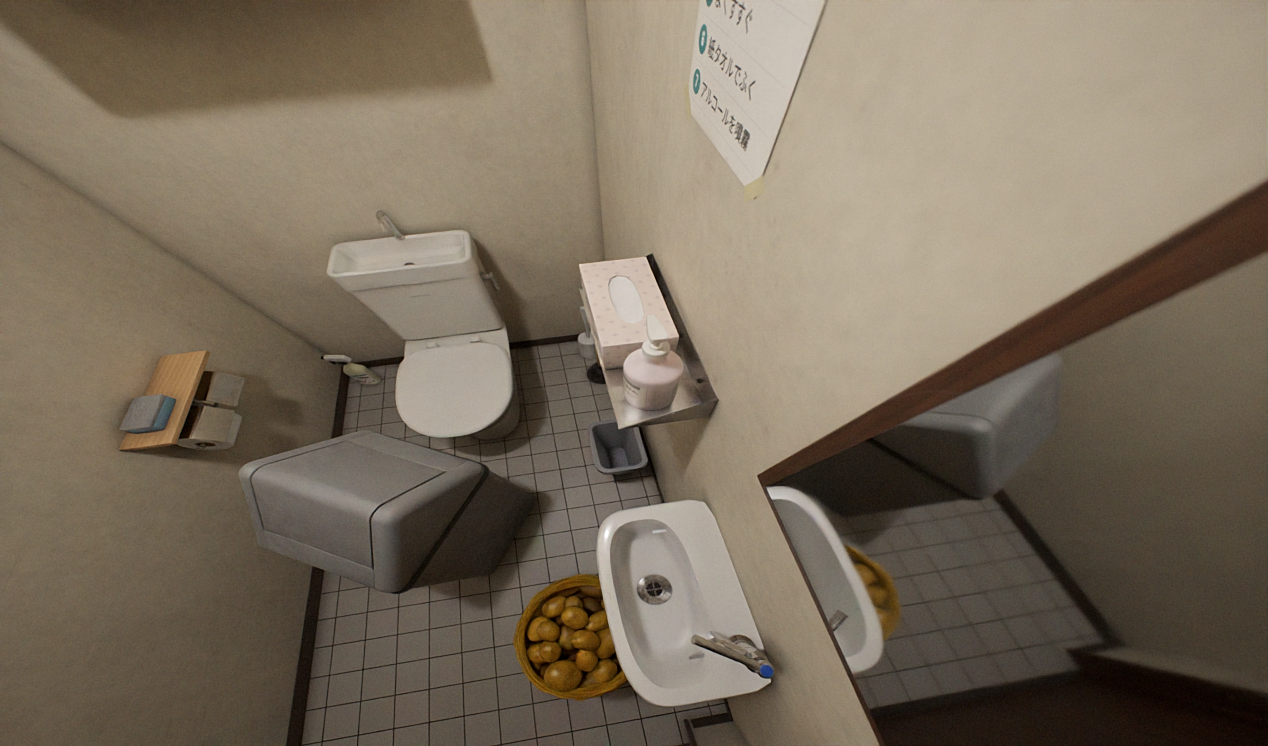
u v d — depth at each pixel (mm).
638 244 821
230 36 735
